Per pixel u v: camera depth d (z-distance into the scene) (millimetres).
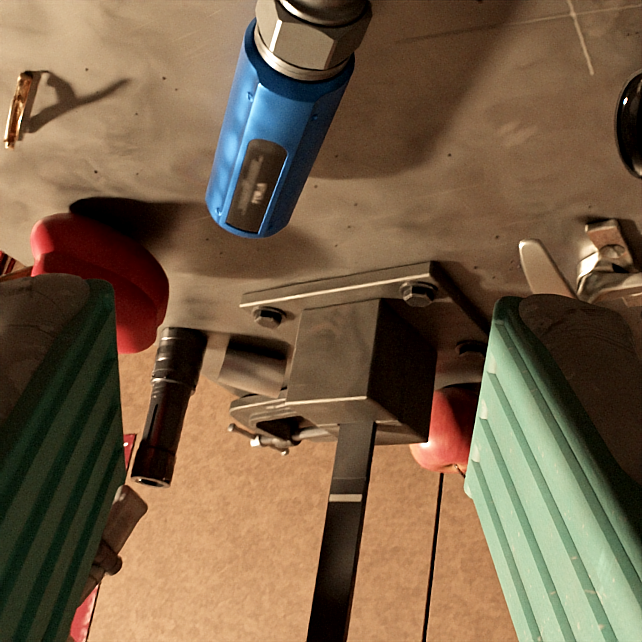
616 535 53
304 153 325
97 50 344
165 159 411
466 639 680
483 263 454
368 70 331
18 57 354
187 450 962
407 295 469
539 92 326
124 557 943
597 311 79
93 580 510
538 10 287
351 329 490
